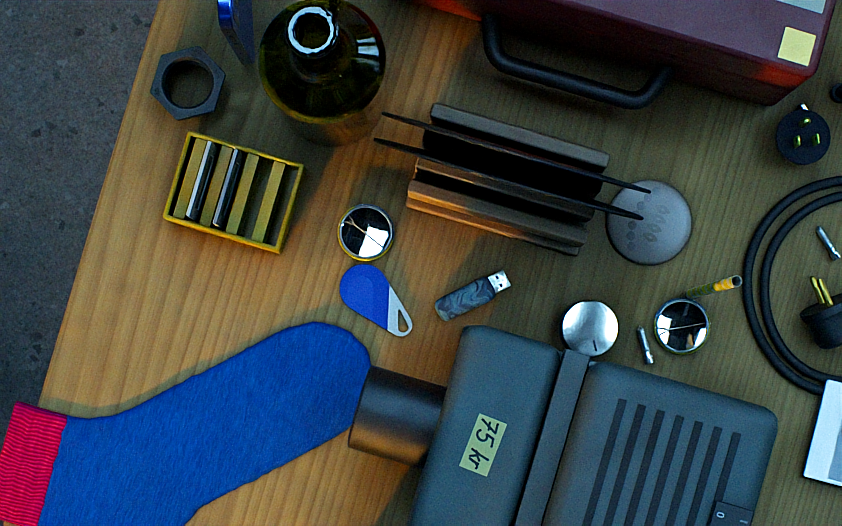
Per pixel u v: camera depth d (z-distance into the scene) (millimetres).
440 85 1349
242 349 1340
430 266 1343
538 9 1234
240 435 1335
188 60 1329
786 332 1341
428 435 1243
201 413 1336
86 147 2130
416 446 1246
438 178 1326
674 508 1200
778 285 1342
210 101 1321
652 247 1337
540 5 1220
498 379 1219
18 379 2118
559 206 1295
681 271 1343
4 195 2128
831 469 1329
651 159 1346
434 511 1216
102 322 1341
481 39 1350
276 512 1335
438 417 1245
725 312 1341
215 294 1342
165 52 1350
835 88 1340
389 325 1339
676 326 1340
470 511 1216
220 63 1349
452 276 1343
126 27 2136
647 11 1198
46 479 1334
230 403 1336
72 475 1334
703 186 1345
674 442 1202
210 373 1337
